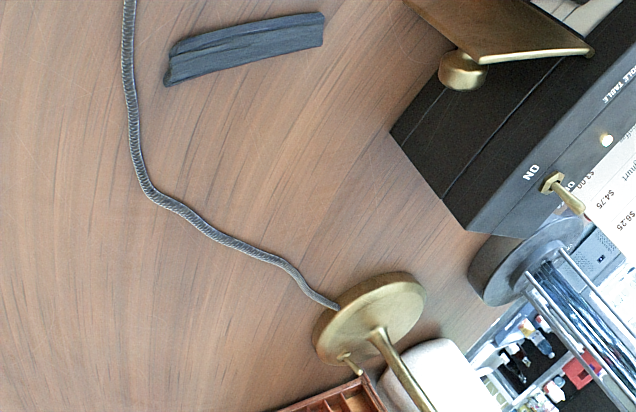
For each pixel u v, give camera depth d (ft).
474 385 1.782
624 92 0.711
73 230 0.299
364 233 0.998
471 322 2.125
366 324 1.206
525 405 7.494
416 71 0.728
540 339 7.765
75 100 0.207
